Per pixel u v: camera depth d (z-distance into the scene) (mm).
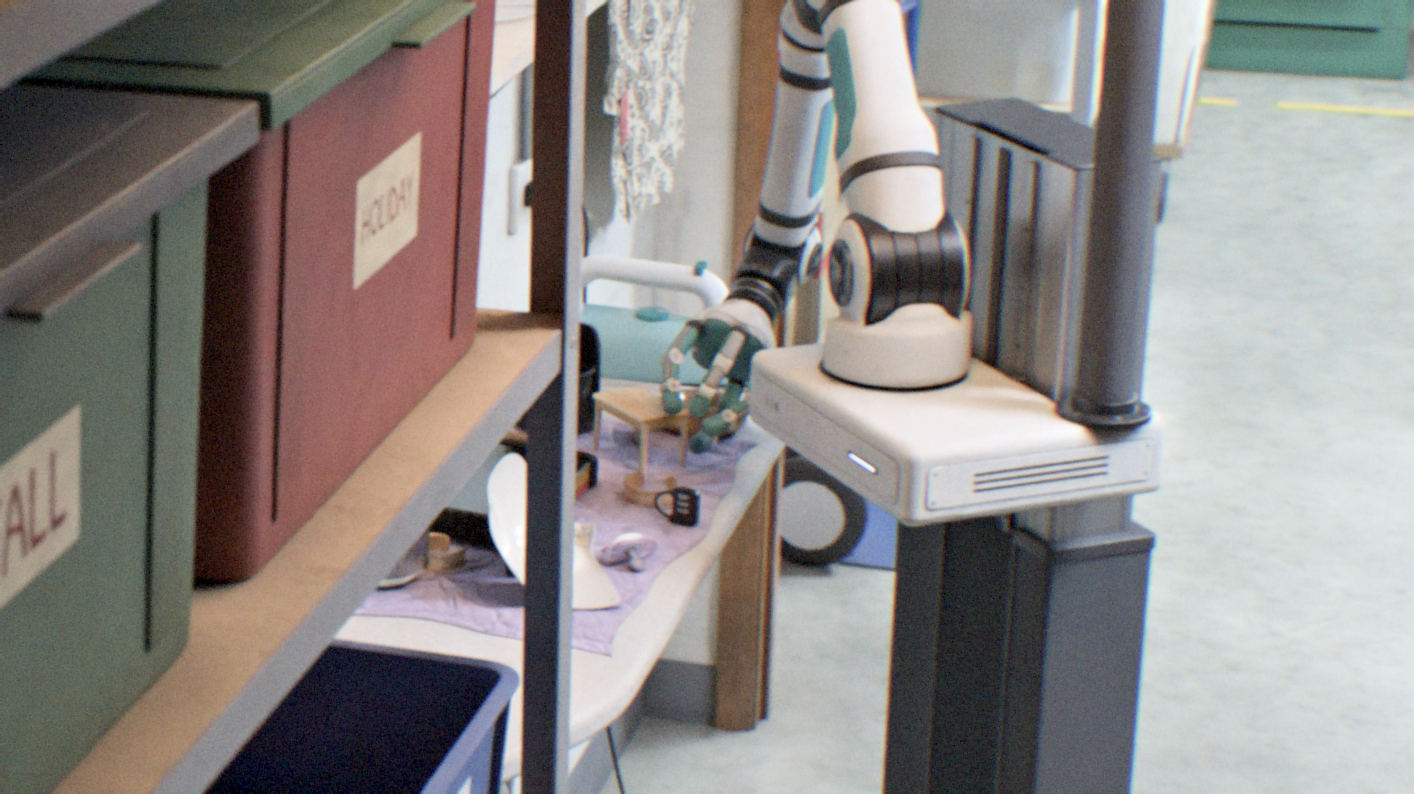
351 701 2391
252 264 1759
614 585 3071
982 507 2955
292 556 1868
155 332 1612
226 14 1873
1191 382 6302
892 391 3071
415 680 2366
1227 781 4617
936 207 3069
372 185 1940
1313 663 5003
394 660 2369
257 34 1818
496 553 3160
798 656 5086
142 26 1848
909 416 3005
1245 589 5295
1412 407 6126
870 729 4819
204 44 1797
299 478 1876
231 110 1655
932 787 3355
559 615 2340
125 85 1723
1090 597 3109
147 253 1592
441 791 2145
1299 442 5959
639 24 4075
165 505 1661
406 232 2025
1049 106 6203
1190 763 4677
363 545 1881
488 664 2343
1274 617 5180
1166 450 5938
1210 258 7102
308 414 1884
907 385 3066
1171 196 7595
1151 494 5724
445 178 2096
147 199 1536
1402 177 7698
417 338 2086
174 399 1651
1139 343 3052
